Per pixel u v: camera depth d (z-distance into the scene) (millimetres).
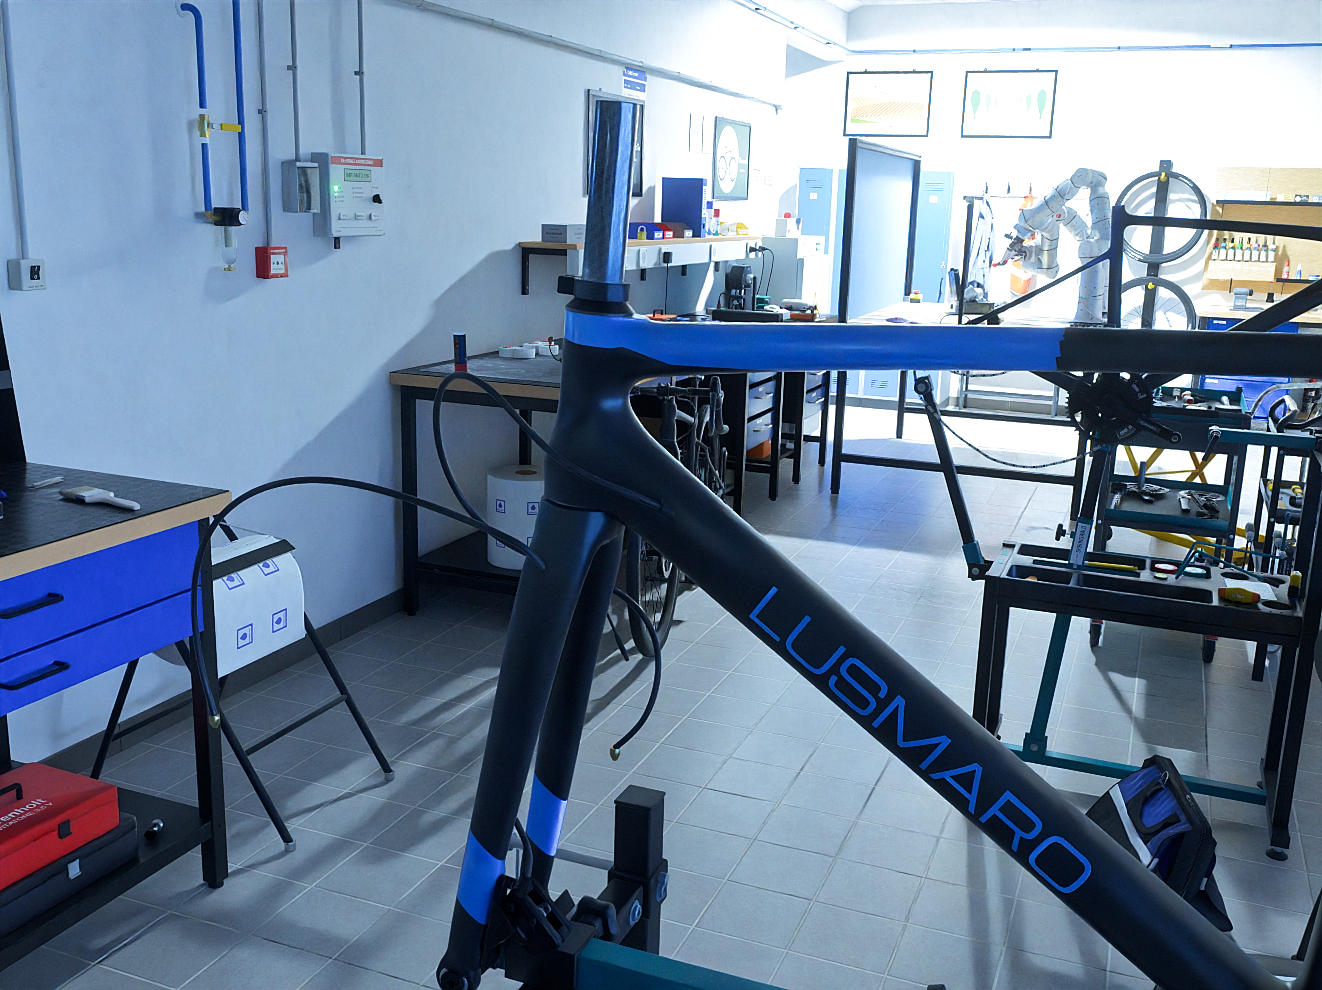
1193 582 3207
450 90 4610
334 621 4297
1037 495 6880
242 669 3876
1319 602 2932
